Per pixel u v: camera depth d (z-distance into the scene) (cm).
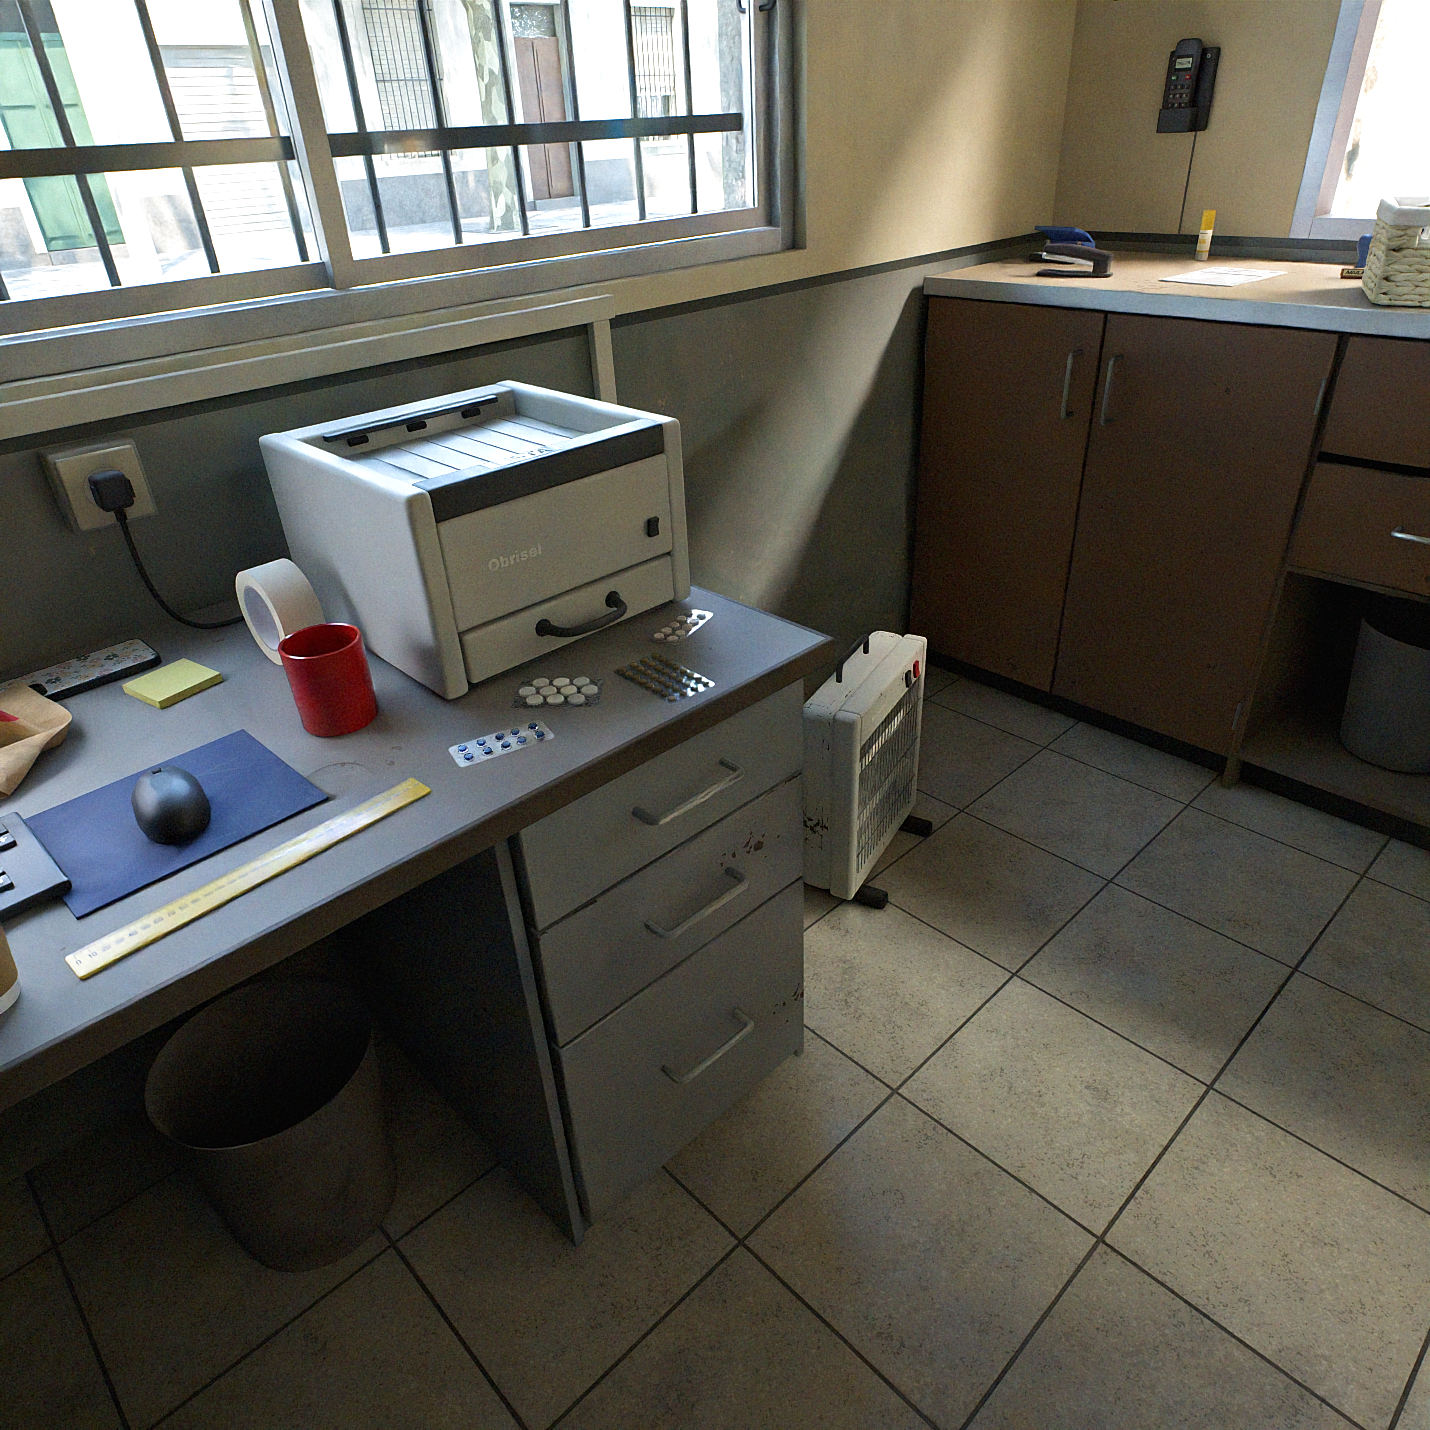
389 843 87.3
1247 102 205.3
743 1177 139.3
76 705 112.0
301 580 113.8
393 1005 153.3
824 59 177.1
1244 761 211.3
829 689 171.4
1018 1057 154.5
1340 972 166.2
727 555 204.1
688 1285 126.7
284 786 95.3
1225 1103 145.8
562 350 160.4
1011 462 216.3
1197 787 212.4
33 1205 140.8
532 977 107.2
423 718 105.8
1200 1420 111.1
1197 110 209.8
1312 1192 133.4
